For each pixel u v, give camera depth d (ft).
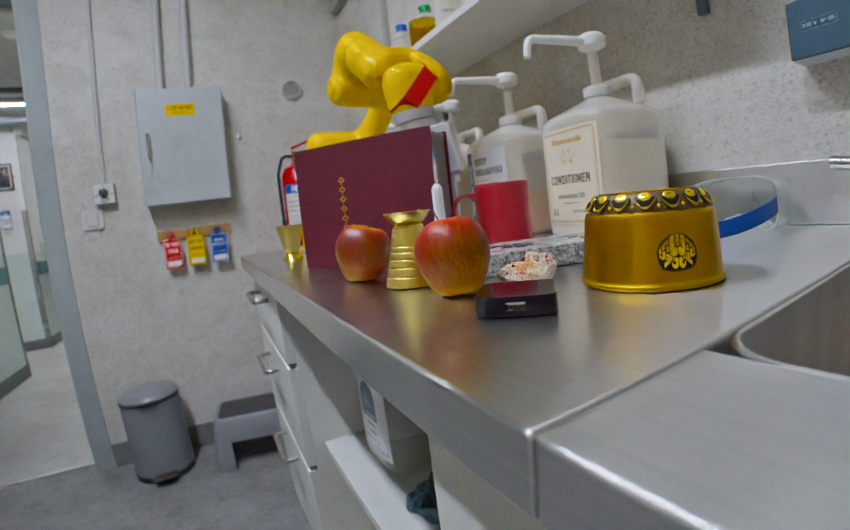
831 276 0.861
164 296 5.911
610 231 0.987
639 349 0.617
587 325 0.767
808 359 0.798
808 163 1.704
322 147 2.096
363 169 2.035
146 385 5.400
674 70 2.265
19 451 6.108
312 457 2.841
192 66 5.937
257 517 4.465
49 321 13.498
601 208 1.012
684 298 0.855
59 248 5.181
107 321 5.530
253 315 6.556
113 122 5.461
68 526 4.295
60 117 5.122
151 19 5.600
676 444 0.367
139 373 5.751
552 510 0.411
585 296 0.985
